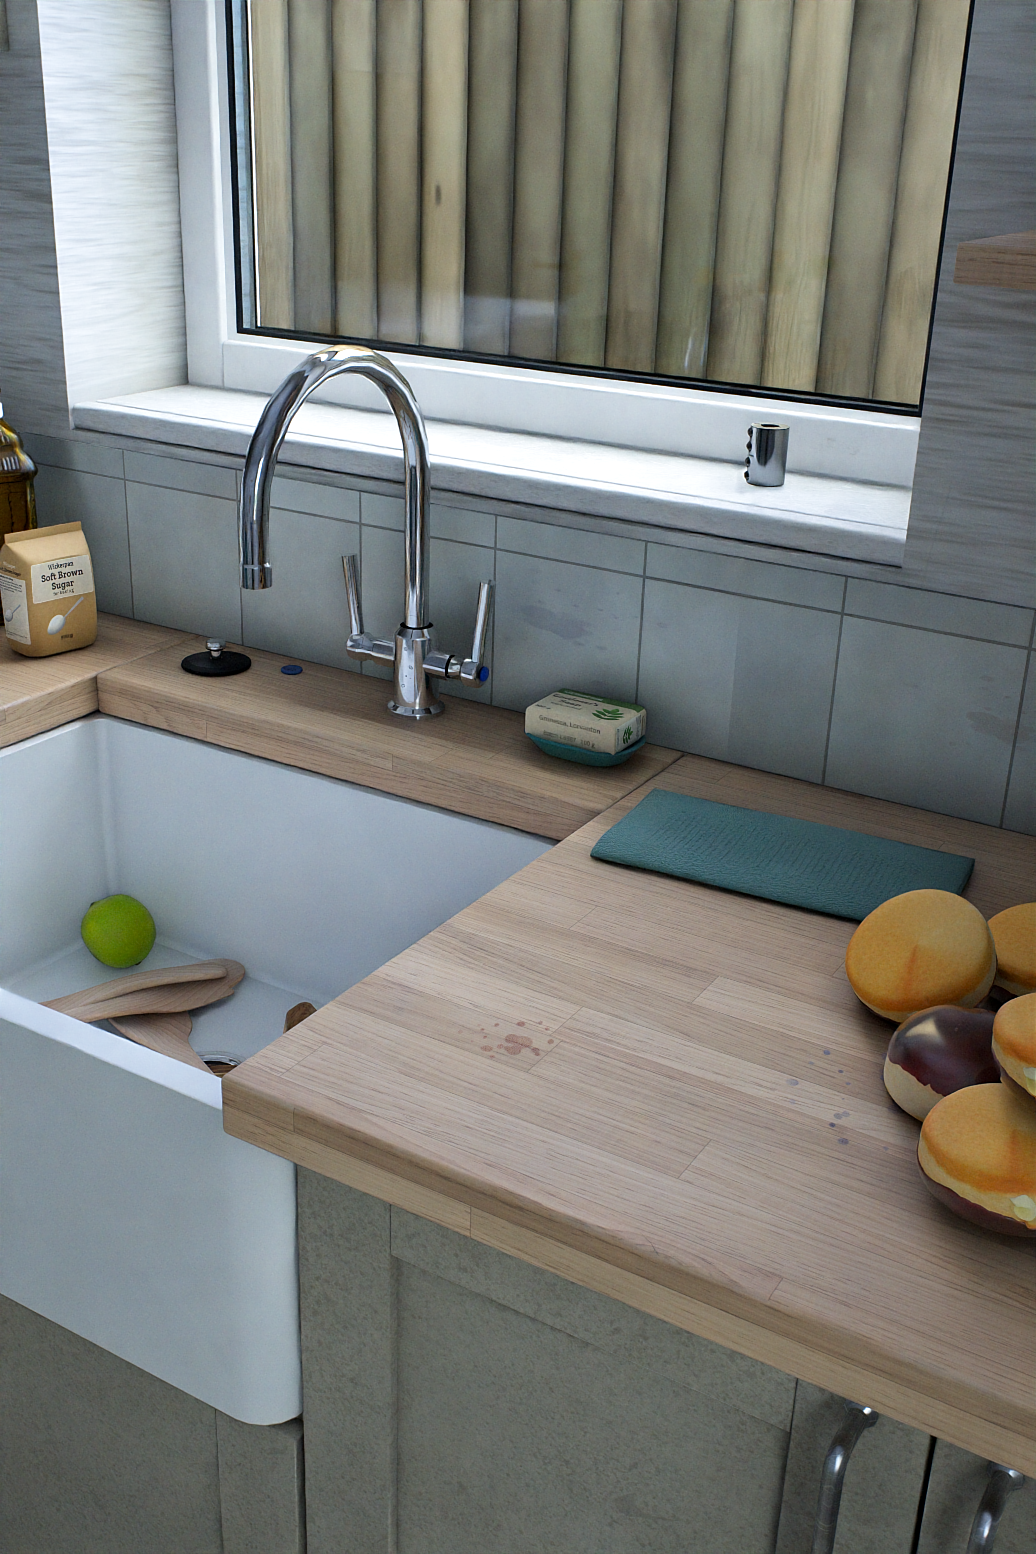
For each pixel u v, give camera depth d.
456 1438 0.994
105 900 1.551
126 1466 1.204
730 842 1.219
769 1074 0.945
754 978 1.049
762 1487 0.872
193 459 1.610
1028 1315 0.762
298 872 1.490
